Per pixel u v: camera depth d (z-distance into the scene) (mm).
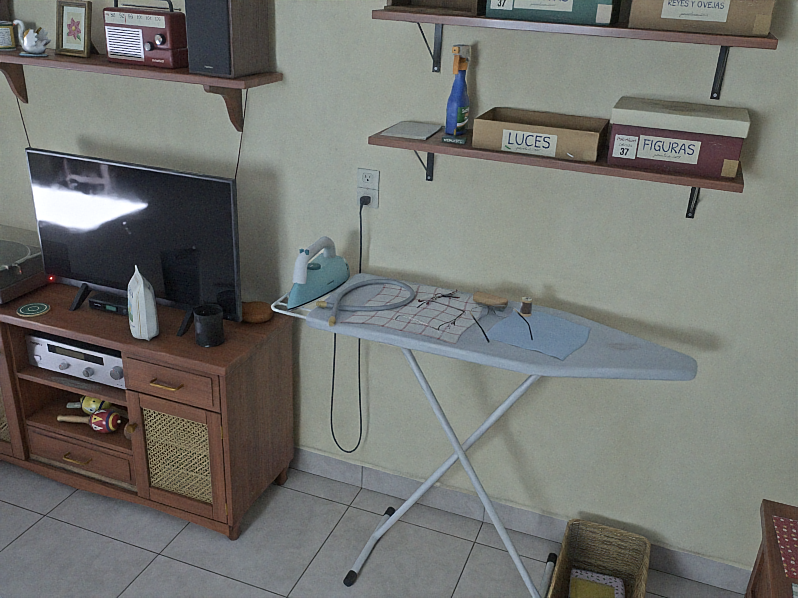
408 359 2057
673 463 2234
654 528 2337
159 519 2490
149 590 2212
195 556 2345
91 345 2412
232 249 2163
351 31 2095
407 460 2577
